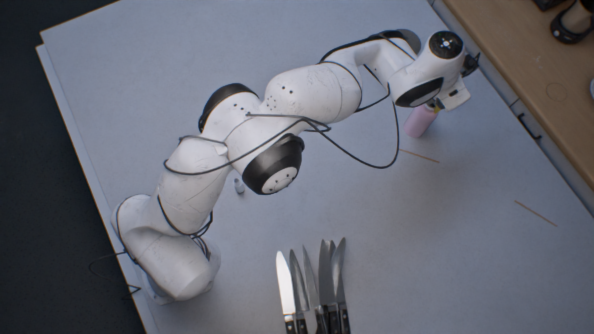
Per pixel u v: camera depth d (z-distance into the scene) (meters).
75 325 1.940
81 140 1.290
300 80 0.671
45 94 2.327
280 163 0.655
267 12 1.454
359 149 1.292
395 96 0.882
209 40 1.412
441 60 0.820
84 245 2.060
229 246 1.188
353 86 0.726
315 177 1.260
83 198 2.137
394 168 1.273
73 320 1.947
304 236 1.201
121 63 1.378
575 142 1.309
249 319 1.126
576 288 1.166
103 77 1.359
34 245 2.056
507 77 1.397
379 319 1.131
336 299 1.135
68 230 2.083
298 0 1.473
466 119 1.332
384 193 1.247
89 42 1.402
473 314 1.139
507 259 1.189
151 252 0.802
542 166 1.284
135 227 0.785
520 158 1.291
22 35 2.450
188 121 1.313
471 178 1.267
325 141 1.299
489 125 1.326
